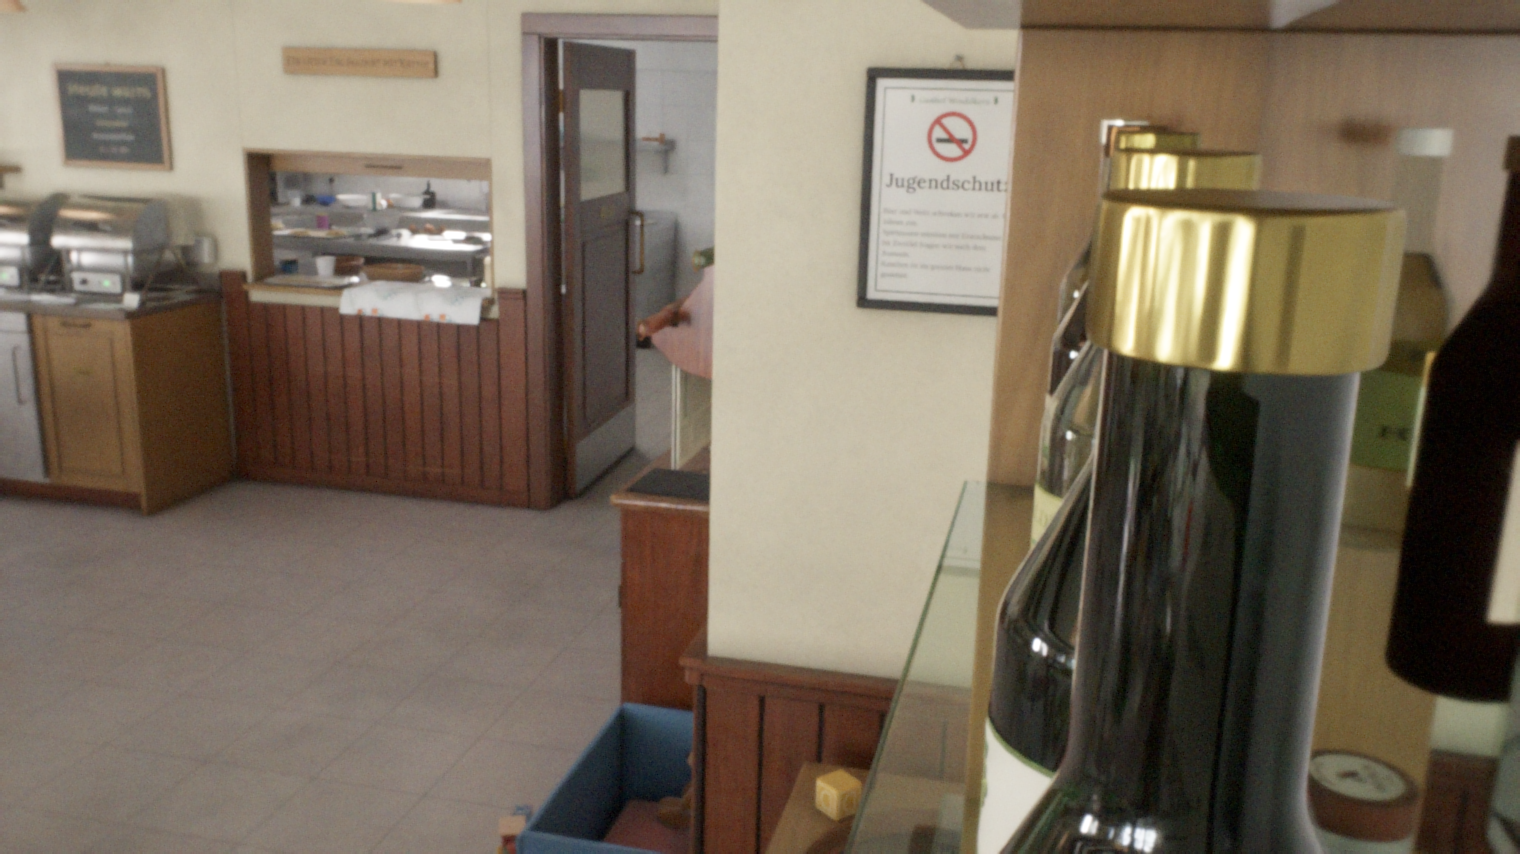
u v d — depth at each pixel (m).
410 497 5.946
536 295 5.582
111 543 5.258
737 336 1.870
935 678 1.919
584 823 2.937
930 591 1.890
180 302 5.684
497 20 5.367
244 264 5.906
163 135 5.832
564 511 5.809
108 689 4.008
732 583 1.961
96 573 4.937
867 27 1.730
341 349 5.869
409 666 4.218
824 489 1.892
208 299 5.866
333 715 3.878
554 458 5.816
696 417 2.499
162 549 5.206
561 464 5.904
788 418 1.880
